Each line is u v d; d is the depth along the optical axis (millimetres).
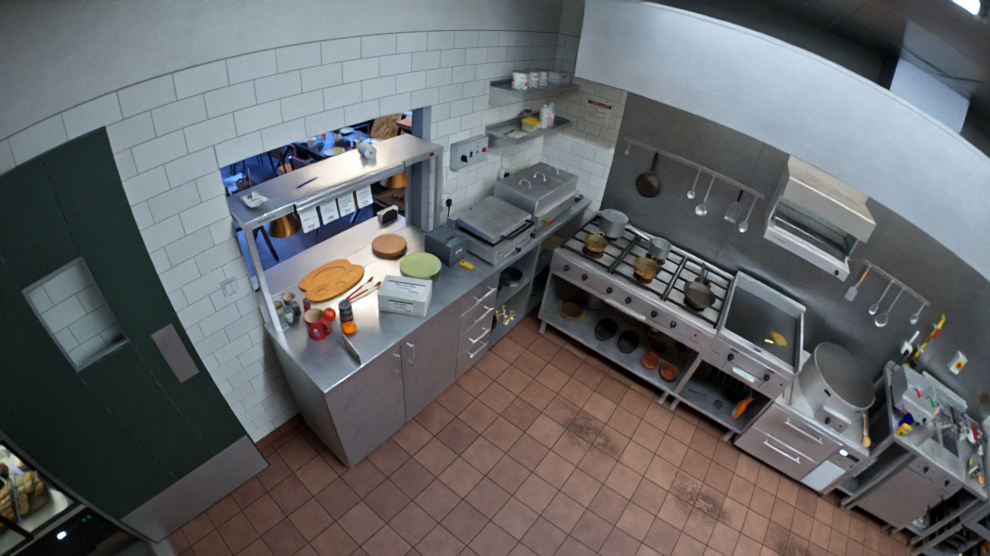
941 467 1067
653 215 2801
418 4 1618
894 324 1698
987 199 627
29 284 744
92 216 873
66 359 918
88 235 881
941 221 842
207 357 1601
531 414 2555
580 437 2420
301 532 1784
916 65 911
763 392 1973
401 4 1551
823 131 1134
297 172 1757
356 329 1840
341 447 1915
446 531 1894
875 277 1738
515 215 2419
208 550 1570
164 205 1180
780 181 1978
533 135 2489
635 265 2530
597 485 2140
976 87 545
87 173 810
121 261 1010
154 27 858
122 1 726
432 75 1923
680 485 2106
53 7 554
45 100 674
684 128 2347
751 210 2238
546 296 2941
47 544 930
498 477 2181
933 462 1119
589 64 1724
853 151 1068
